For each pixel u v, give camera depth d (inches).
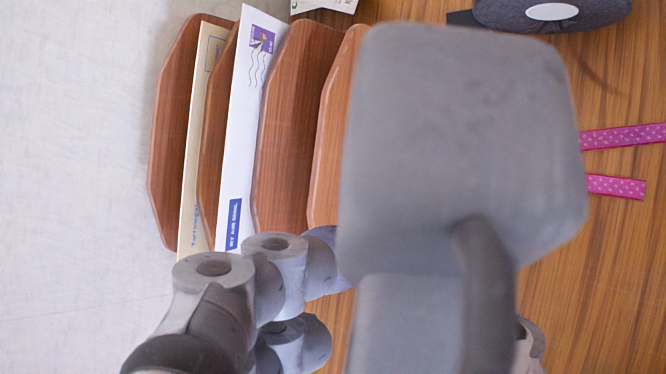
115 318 13.95
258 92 12.06
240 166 11.93
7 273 11.19
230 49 12.48
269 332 6.09
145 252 14.42
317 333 6.35
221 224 11.61
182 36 12.73
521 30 10.56
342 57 11.94
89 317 13.26
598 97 10.09
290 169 13.17
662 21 9.02
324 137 11.97
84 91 12.03
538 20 9.75
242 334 4.41
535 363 4.69
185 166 12.29
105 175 12.98
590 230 10.30
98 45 12.05
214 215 13.13
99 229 13.11
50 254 12.07
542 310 11.03
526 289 11.30
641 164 9.52
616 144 9.83
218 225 11.51
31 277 11.73
